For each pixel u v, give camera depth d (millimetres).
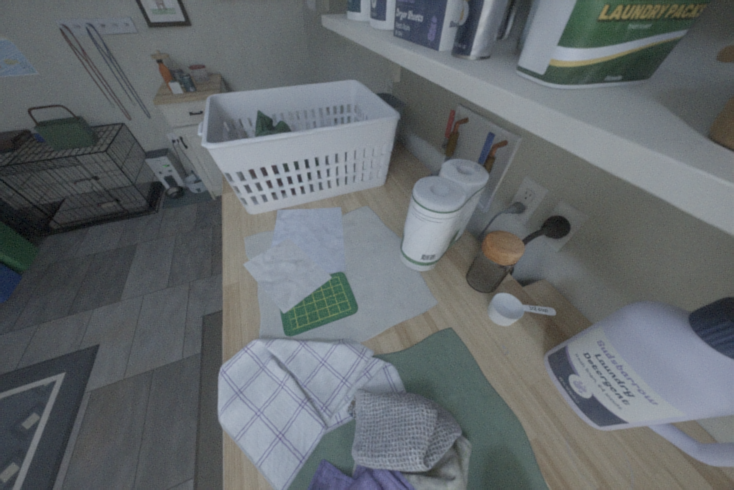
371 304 593
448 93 791
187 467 1135
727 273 364
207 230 2181
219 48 2125
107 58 1932
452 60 398
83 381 1364
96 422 1246
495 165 691
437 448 367
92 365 1424
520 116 287
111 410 1281
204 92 1879
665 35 272
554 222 558
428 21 443
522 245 519
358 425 421
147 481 1103
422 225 536
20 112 1961
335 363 498
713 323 273
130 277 1840
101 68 1956
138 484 1096
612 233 483
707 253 376
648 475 393
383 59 1109
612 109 255
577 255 557
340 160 777
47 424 1233
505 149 647
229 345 526
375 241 733
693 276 397
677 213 394
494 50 453
